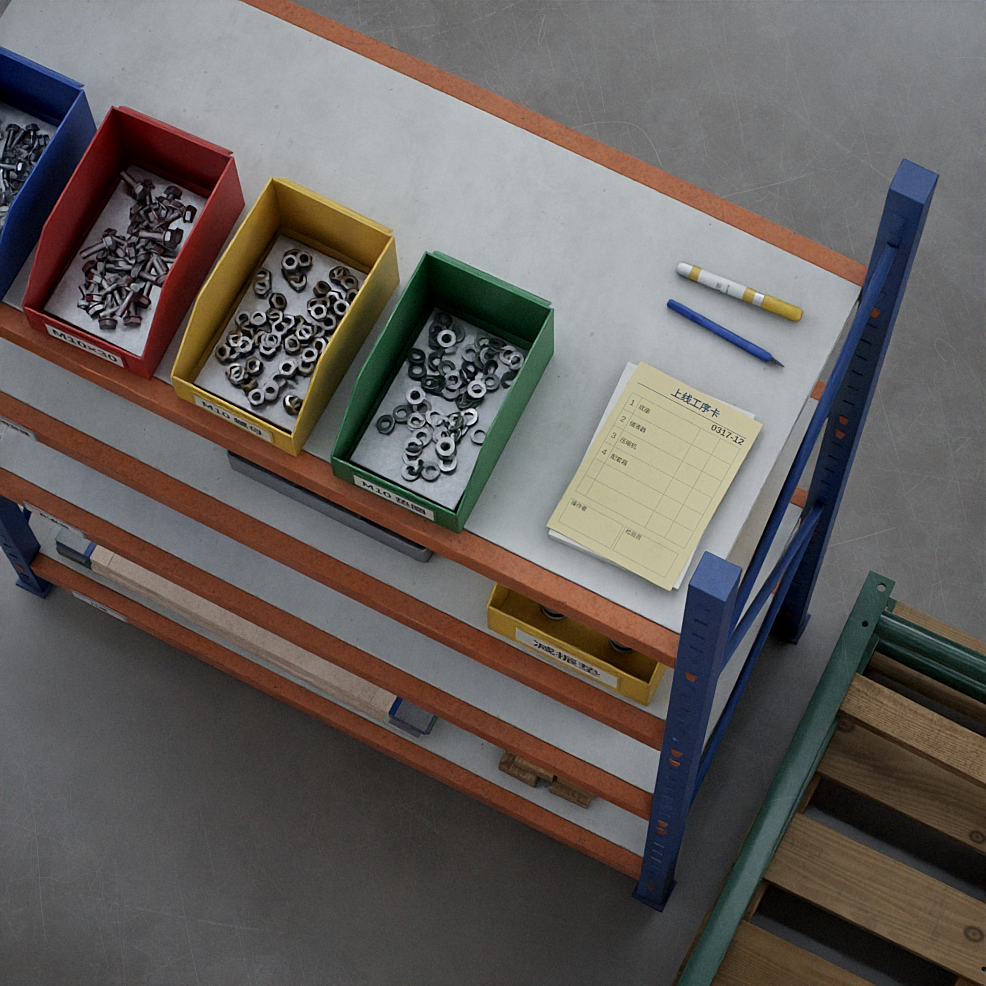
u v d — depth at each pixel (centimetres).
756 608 351.1
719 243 317.2
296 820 433.9
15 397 353.3
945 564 445.1
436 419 308.7
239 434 311.2
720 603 276.3
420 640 384.4
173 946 428.0
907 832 432.0
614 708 340.3
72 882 431.3
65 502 391.3
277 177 320.5
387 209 319.0
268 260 315.3
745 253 316.8
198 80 324.4
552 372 312.8
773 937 414.8
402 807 434.3
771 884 419.0
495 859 431.6
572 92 471.1
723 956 401.0
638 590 305.0
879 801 421.1
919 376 454.8
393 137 321.8
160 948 428.0
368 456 308.0
